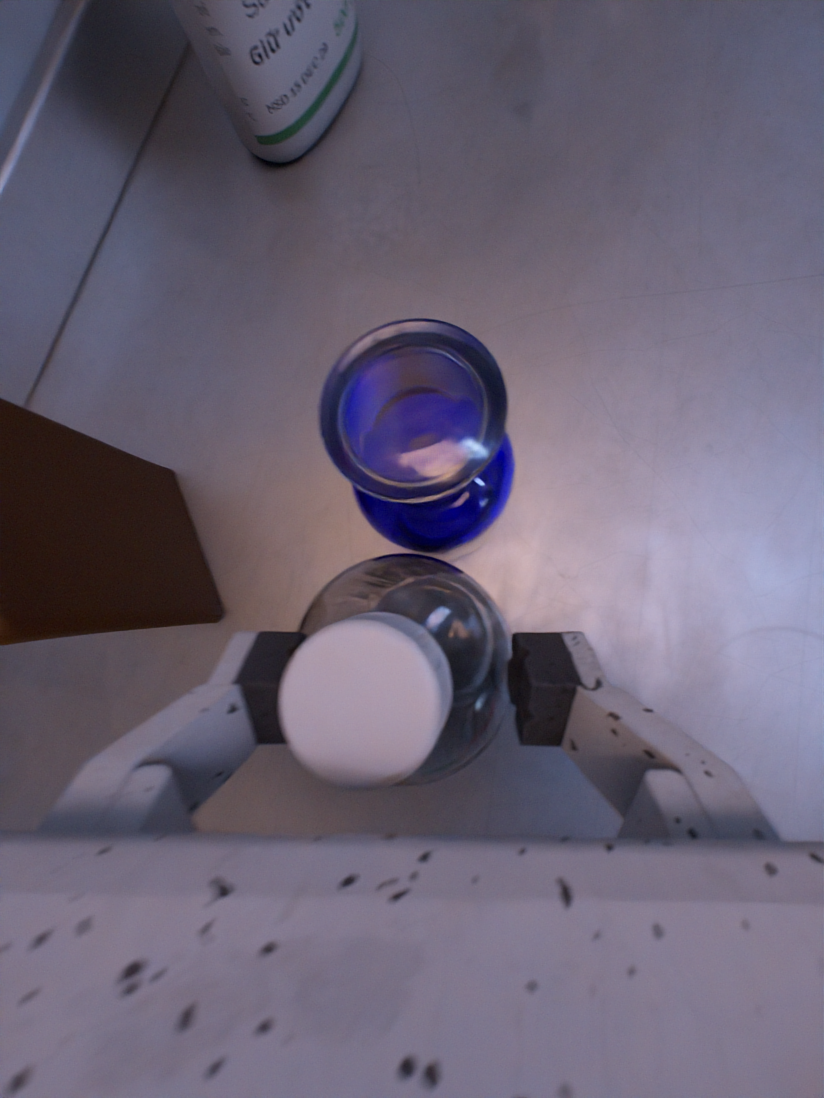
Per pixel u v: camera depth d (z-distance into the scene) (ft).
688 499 0.637
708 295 0.659
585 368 0.677
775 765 0.589
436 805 0.652
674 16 0.707
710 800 0.194
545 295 0.697
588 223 0.697
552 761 0.633
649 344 0.665
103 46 0.731
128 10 0.743
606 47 0.720
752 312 0.647
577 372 0.678
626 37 0.716
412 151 0.757
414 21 0.780
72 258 0.808
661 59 0.703
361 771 0.237
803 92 0.665
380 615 0.281
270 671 0.272
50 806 0.750
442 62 0.764
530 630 0.654
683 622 0.623
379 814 0.664
